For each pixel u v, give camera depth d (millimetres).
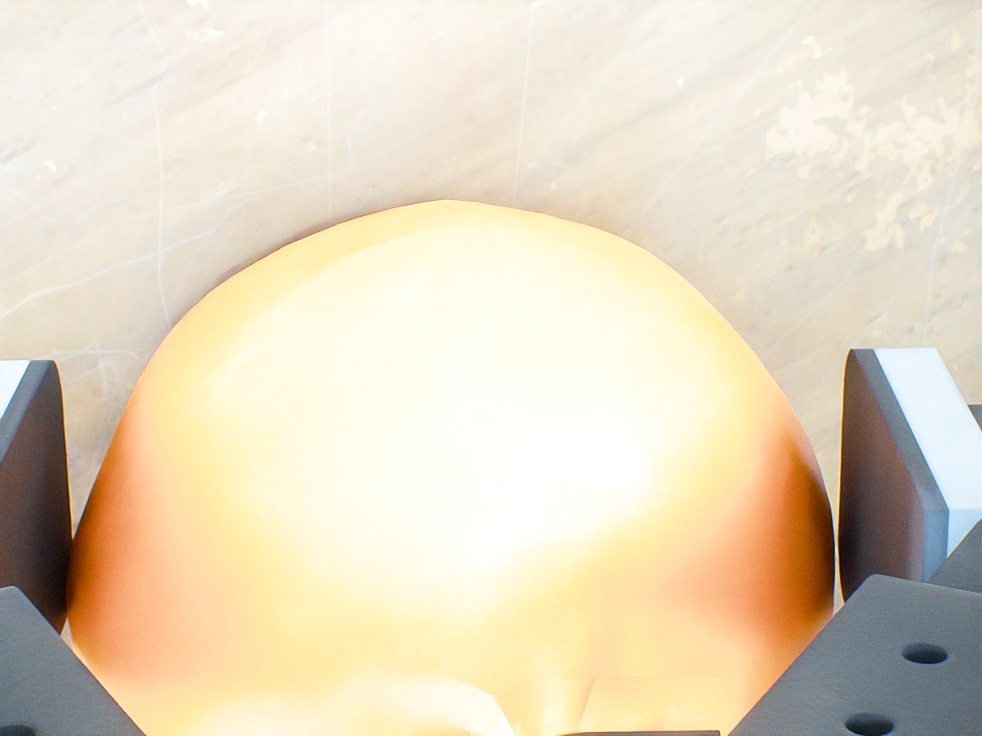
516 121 218
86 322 214
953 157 232
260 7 206
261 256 216
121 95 206
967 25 226
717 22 219
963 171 233
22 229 209
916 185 232
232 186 213
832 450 243
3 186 207
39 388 193
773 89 223
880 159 230
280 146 212
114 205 210
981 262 238
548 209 222
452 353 181
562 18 214
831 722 125
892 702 127
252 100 210
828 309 236
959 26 226
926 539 167
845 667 131
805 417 241
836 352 238
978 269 239
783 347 236
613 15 216
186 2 204
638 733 139
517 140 218
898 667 131
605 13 215
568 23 215
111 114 207
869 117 228
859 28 223
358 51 210
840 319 237
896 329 239
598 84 218
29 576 188
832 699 128
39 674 132
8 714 127
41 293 212
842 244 233
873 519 189
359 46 210
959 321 241
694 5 217
